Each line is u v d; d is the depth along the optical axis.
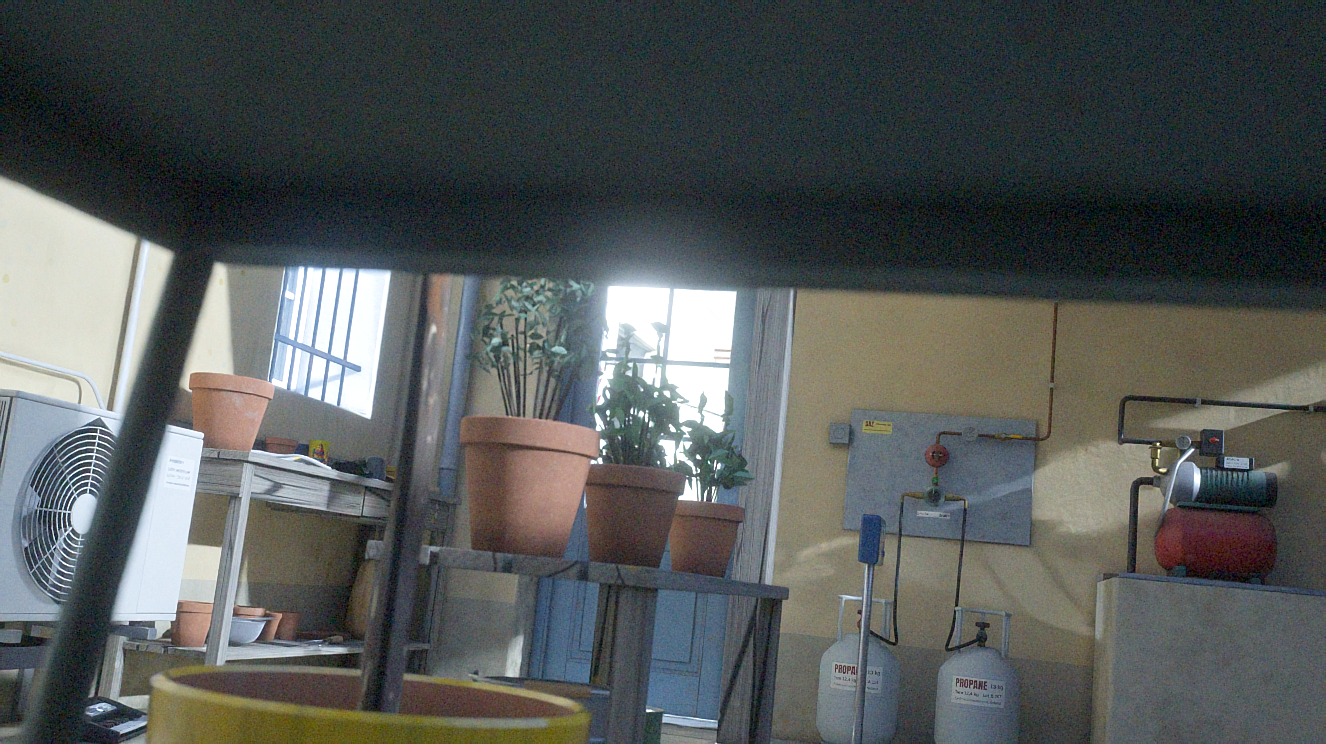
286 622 4.845
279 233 0.599
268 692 1.332
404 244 0.583
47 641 3.554
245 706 1.030
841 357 5.515
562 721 1.130
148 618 3.678
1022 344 5.347
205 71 0.461
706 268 0.554
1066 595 5.131
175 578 3.788
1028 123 0.431
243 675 1.310
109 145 0.553
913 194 0.517
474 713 1.375
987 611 4.986
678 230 0.553
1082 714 5.039
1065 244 0.513
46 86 0.494
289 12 0.402
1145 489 5.132
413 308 6.033
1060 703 5.065
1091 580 5.119
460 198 0.580
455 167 0.543
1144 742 4.291
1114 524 5.136
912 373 5.432
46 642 3.554
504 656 5.629
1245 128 0.417
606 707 1.819
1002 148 0.457
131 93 0.492
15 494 3.154
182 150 0.558
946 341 5.422
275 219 0.601
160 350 0.594
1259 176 0.458
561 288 1.871
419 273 0.702
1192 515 4.841
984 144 0.454
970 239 0.523
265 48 0.433
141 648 4.066
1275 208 0.490
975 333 5.400
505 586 5.685
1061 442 5.240
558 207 0.568
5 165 0.497
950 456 5.321
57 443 3.388
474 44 0.412
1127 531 5.120
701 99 0.439
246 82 0.467
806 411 5.509
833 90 0.420
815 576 5.376
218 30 0.422
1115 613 4.385
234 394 4.203
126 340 4.062
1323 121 0.405
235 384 4.195
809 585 5.375
